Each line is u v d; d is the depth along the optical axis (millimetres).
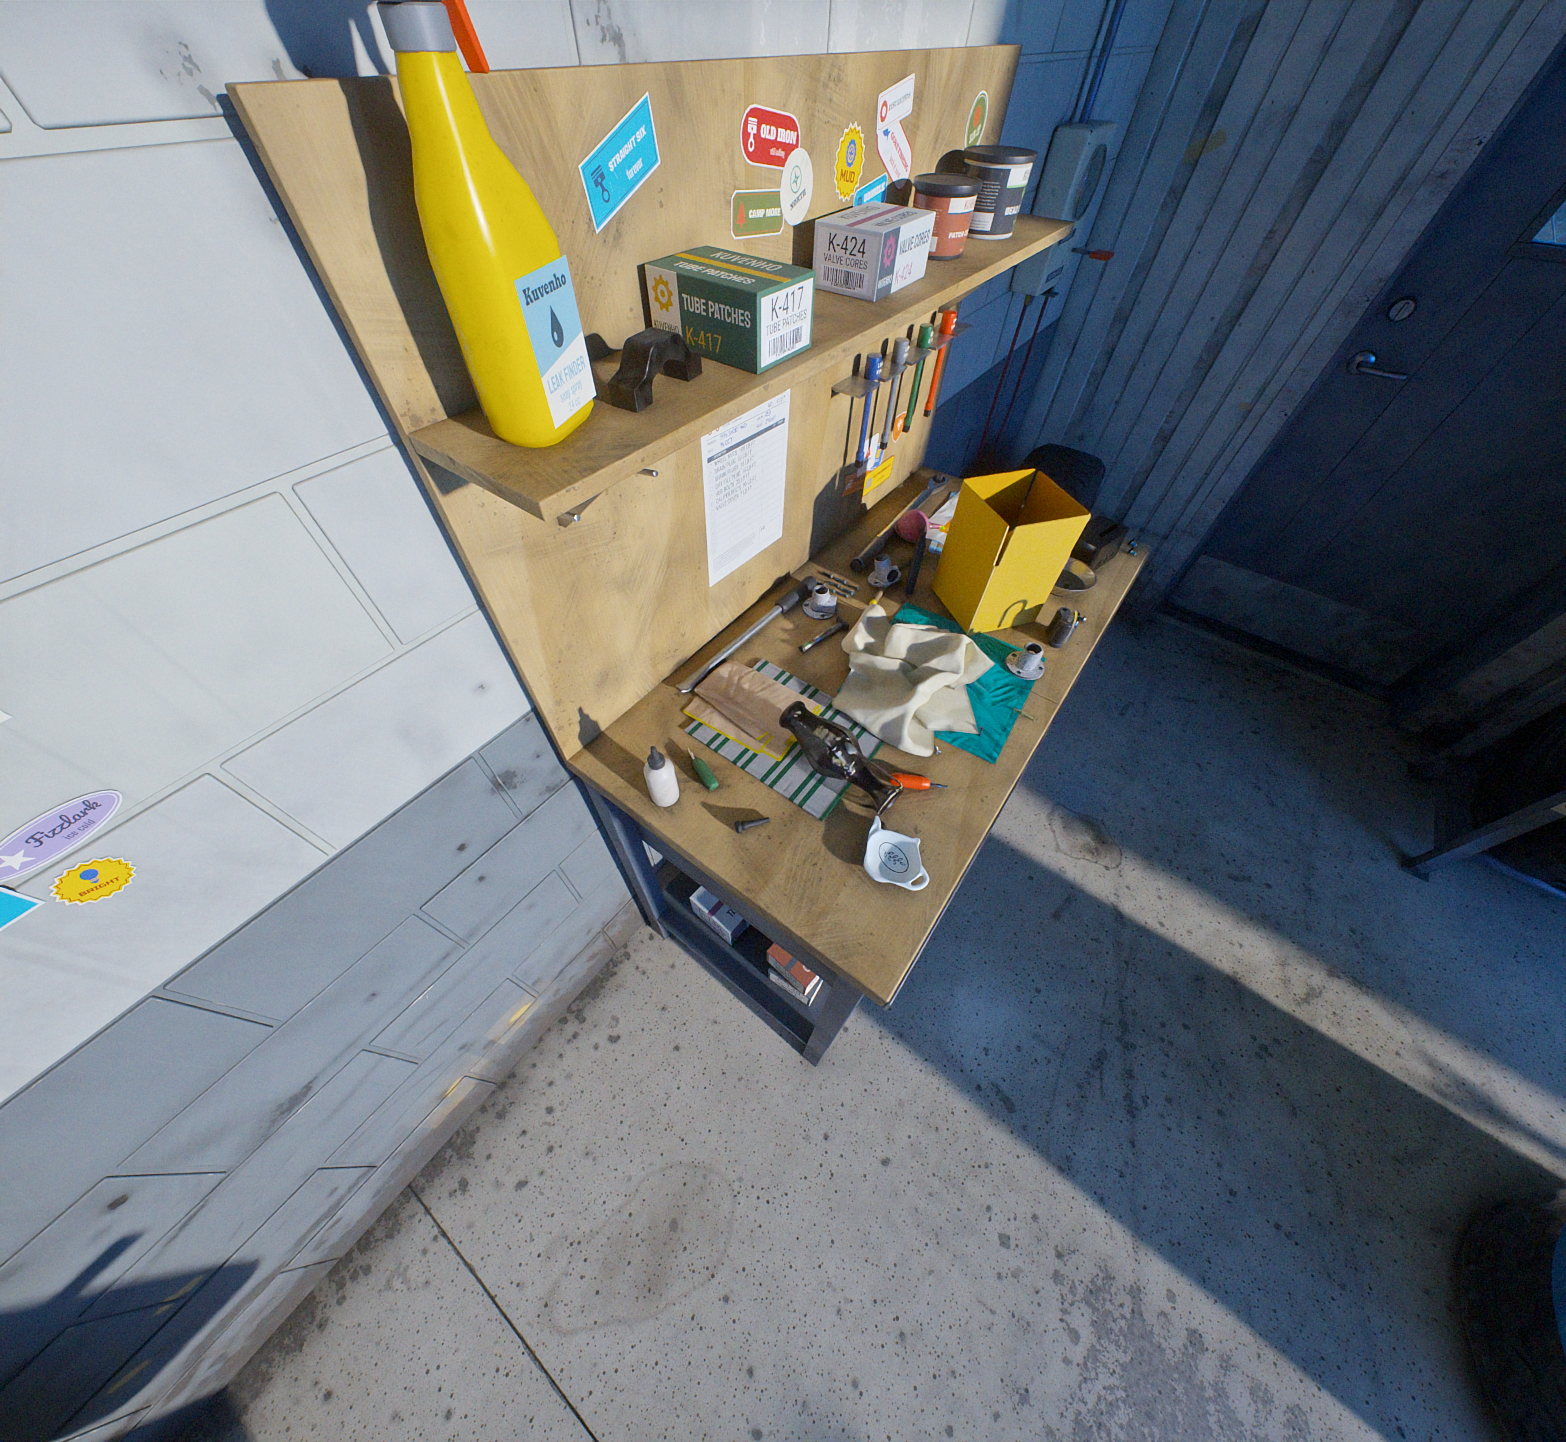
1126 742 2078
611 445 486
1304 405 1861
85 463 382
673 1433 1058
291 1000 747
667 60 549
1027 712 985
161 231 360
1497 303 1535
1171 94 1522
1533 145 1366
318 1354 1112
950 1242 1228
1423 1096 1410
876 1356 1122
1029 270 1426
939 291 765
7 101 302
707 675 1026
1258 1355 1132
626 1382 1096
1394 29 1278
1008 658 1058
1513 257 1477
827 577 1208
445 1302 1159
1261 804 1924
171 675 476
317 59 376
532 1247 1212
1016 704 994
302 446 471
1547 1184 1307
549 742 909
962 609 1092
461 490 556
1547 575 1795
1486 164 1418
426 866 824
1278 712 2180
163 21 325
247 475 452
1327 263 1541
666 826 837
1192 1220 1257
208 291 388
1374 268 1498
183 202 362
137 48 322
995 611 1066
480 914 985
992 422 1936
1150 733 2106
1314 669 2321
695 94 548
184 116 347
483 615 692
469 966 1039
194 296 385
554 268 423
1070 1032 1485
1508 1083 1430
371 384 488
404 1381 1092
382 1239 1216
